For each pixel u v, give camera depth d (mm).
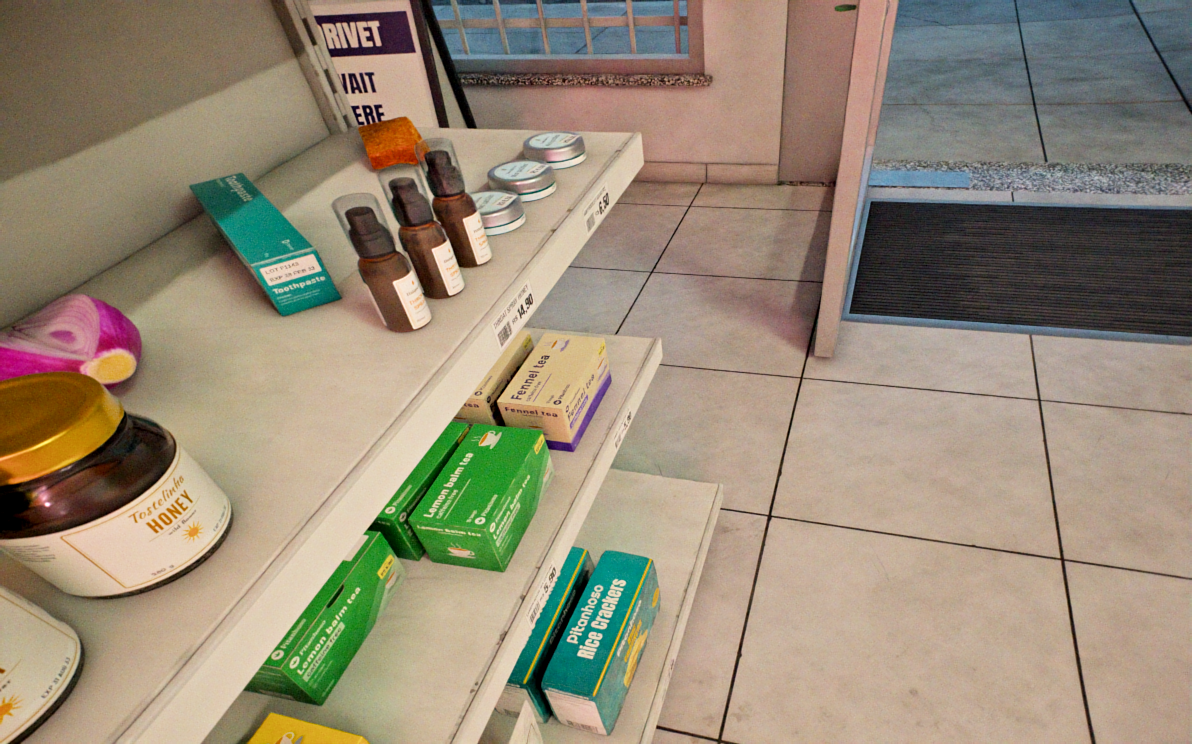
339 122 763
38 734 281
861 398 1450
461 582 645
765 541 1195
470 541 618
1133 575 1101
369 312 493
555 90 2194
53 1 525
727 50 1990
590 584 851
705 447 1374
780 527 1215
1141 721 944
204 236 601
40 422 278
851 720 965
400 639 607
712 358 1589
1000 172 2171
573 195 614
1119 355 1493
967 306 1658
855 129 1174
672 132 2201
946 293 1707
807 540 1191
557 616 821
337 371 443
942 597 1094
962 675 1001
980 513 1209
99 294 538
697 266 1901
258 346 470
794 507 1246
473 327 471
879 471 1296
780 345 1607
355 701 568
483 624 611
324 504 358
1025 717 953
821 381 1500
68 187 538
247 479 376
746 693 1003
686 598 961
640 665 894
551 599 839
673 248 1985
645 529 1054
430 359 446
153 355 471
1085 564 1121
